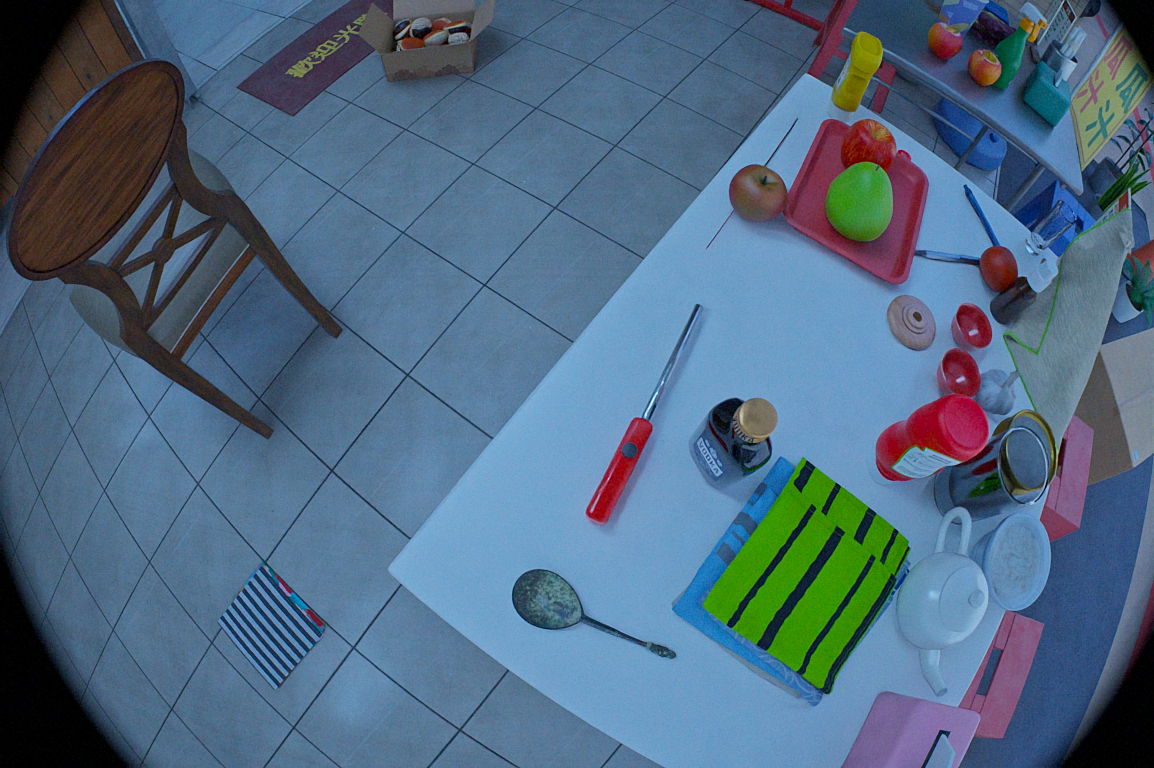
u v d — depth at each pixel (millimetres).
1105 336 1459
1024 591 430
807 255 629
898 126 1763
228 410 1091
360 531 1161
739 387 561
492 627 461
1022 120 807
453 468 1231
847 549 482
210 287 917
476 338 1358
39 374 1241
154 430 1212
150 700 900
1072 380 549
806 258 627
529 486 515
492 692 1035
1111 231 459
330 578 1111
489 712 1015
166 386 1265
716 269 615
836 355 580
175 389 1264
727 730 425
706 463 493
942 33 797
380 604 1098
